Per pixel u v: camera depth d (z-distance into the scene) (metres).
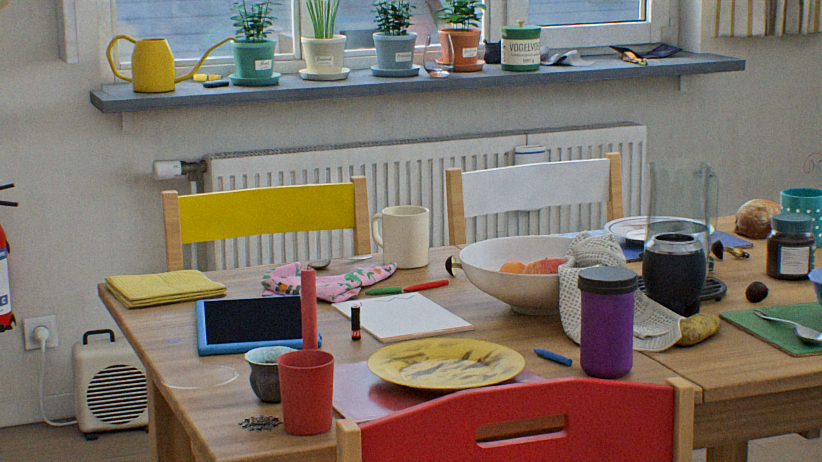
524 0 4.300
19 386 3.900
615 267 1.970
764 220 2.687
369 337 2.144
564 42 4.376
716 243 2.541
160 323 2.227
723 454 2.794
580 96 4.321
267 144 4.005
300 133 4.033
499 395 1.705
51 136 3.791
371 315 2.237
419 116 4.150
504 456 1.724
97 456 3.694
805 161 4.657
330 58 3.932
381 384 1.923
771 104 4.567
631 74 4.139
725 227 2.790
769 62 4.532
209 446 1.735
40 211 3.822
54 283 3.875
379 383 1.927
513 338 2.130
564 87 4.295
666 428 1.786
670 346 2.051
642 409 1.769
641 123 4.414
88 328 3.934
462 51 4.068
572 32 4.378
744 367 1.990
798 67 4.574
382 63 4.008
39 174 3.801
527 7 4.308
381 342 2.119
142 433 3.845
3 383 3.883
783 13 4.337
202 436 1.767
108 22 3.901
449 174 2.914
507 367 1.934
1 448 3.756
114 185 3.878
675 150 4.477
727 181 4.569
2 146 3.752
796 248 2.397
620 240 2.675
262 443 1.742
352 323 2.126
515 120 4.261
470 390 1.701
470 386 1.846
